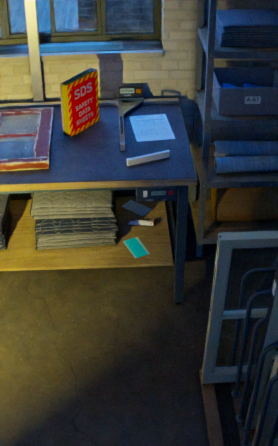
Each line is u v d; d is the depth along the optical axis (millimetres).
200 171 3764
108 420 2984
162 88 3792
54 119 3604
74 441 2883
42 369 3245
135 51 3630
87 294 3713
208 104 3370
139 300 3670
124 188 3164
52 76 3708
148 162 3208
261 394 2667
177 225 3302
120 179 3080
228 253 2502
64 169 3159
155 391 3129
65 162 3214
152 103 3745
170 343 3395
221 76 3636
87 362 3287
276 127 3978
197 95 3698
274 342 2422
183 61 3693
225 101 3430
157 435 2911
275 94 3415
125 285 3776
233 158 3700
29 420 2978
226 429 2874
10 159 3159
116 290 3740
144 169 3154
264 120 3442
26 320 3537
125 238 3787
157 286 3767
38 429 2936
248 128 3974
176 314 3575
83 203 3546
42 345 3383
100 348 3368
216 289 2639
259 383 2533
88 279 3820
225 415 2940
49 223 3609
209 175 3728
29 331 3468
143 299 3677
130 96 3715
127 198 4129
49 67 3676
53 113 3613
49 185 3067
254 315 2772
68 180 3076
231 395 3038
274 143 3836
